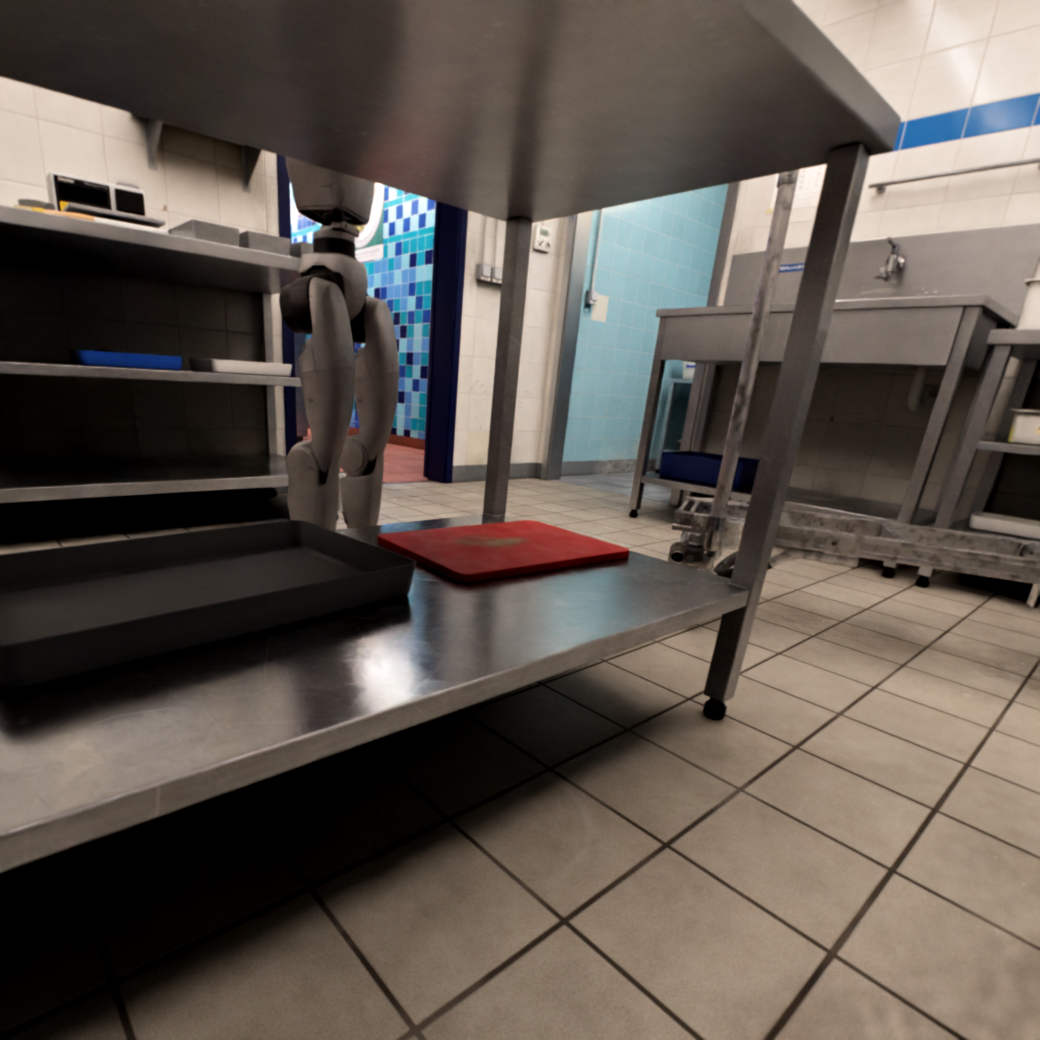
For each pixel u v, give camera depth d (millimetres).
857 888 709
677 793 866
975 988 588
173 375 1884
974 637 1568
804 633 1519
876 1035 539
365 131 832
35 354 2156
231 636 667
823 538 1367
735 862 740
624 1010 552
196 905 635
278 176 2451
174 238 1724
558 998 560
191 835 732
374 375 1375
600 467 4395
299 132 848
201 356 2503
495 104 728
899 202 2265
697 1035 532
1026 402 2098
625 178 945
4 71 706
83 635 554
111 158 2108
